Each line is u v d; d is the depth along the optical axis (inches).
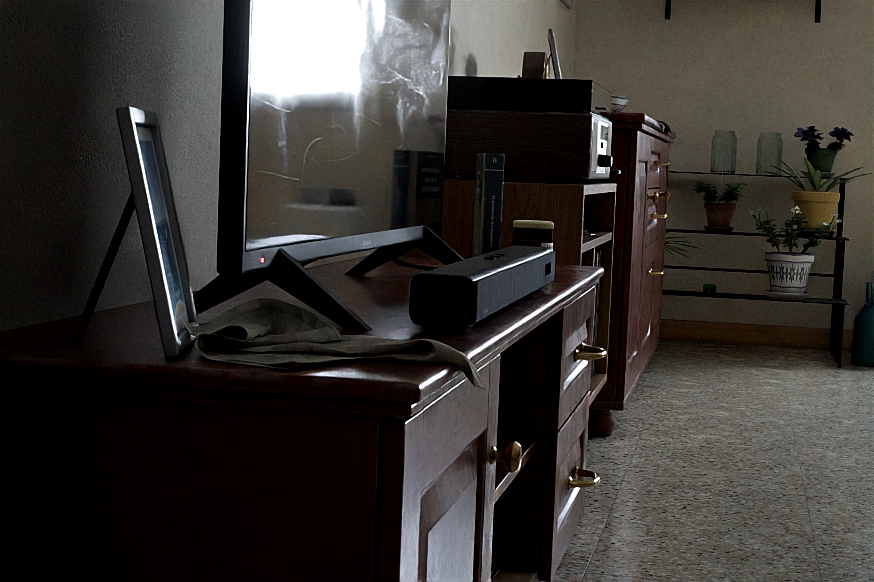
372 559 47.51
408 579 48.81
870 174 241.11
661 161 182.30
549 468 88.75
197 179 81.41
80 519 49.37
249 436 48.02
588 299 102.06
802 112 242.48
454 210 121.86
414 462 48.70
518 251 79.93
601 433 155.37
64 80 64.98
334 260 109.76
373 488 47.33
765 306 245.84
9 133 60.41
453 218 121.92
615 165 152.32
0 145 59.74
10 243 61.01
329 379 46.86
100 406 48.94
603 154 132.06
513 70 187.08
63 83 64.90
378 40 74.71
